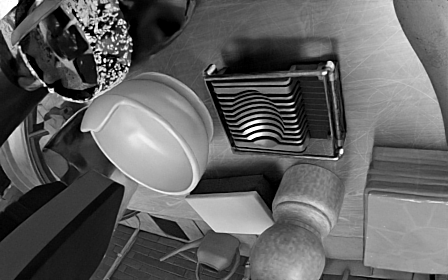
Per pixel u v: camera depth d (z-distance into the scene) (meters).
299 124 0.226
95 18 0.128
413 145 0.221
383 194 0.202
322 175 0.273
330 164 0.272
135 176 0.330
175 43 0.251
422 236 0.211
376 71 0.196
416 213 0.198
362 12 0.174
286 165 0.297
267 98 0.233
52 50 0.183
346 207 0.303
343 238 1.328
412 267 0.243
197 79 0.269
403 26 0.136
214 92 0.246
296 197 0.262
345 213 0.310
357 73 0.204
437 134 0.204
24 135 0.617
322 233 0.262
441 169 0.199
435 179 0.194
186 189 0.295
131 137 0.337
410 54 0.177
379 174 0.215
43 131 0.664
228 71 0.242
